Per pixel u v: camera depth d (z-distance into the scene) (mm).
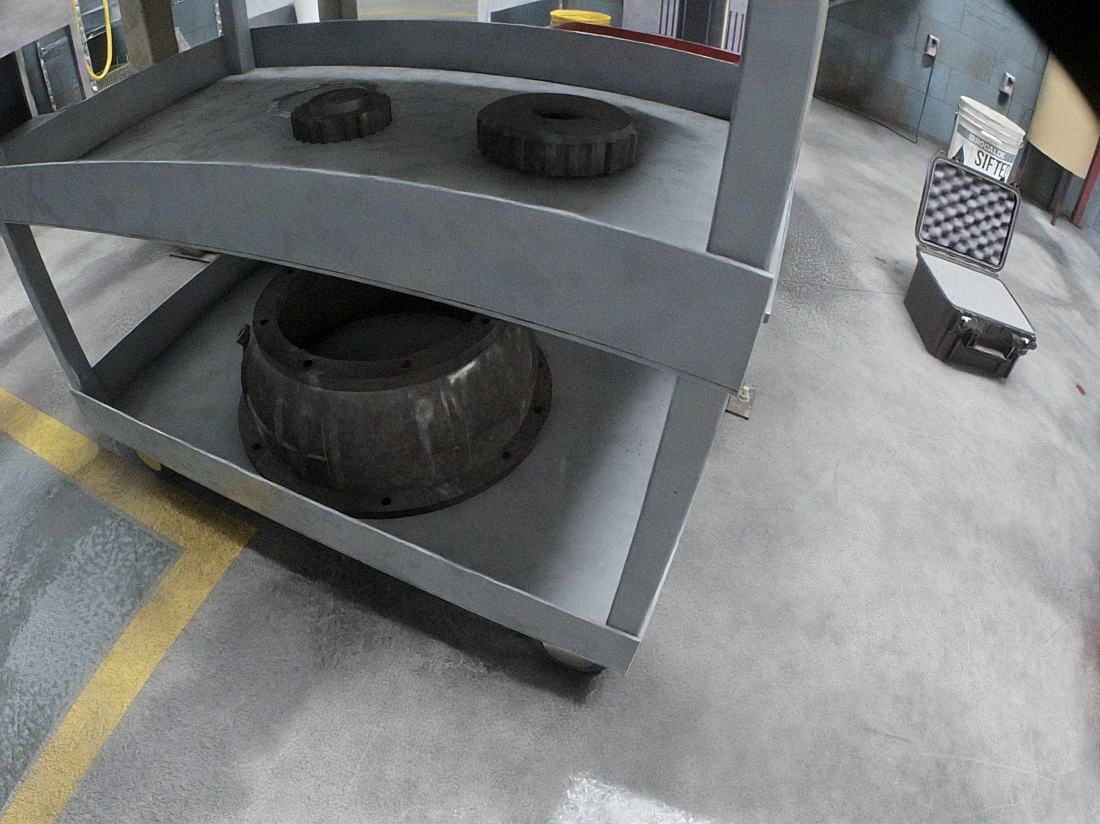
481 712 698
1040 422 987
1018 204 954
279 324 808
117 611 768
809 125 1951
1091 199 1736
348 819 622
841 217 1442
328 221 348
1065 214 1900
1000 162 1561
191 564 814
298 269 741
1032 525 829
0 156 475
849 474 897
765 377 1025
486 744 675
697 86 562
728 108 565
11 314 1239
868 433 951
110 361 802
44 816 588
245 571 808
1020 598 747
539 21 2438
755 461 912
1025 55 1486
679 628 755
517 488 724
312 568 811
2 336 1184
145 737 666
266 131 557
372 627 762
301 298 820
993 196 970
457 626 763
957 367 1074
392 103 586
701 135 538
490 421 695
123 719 677
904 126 2168
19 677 699
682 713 690
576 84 623
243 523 854
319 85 649
